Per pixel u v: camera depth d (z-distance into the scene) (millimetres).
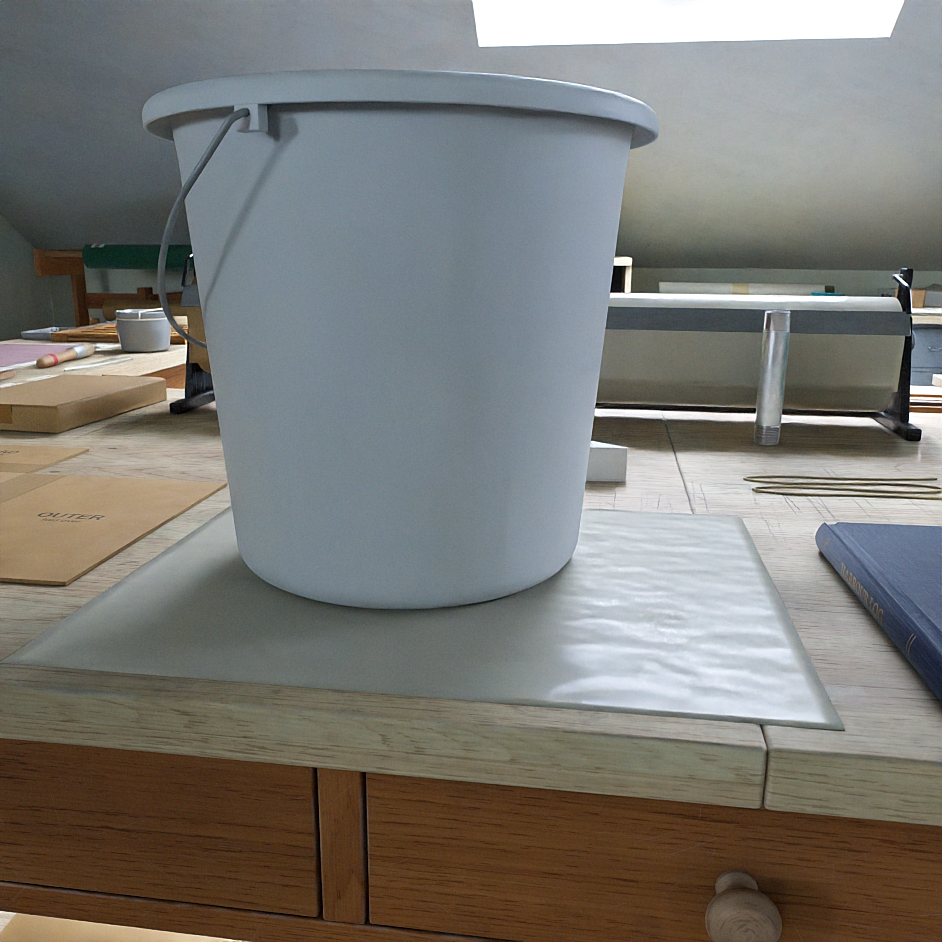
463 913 462
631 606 515
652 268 3797
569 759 384
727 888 429
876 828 416
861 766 365
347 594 494
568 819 439
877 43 2594
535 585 545
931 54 2614
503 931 461
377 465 465
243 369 481
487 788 441
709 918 410
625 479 790
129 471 811
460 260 435
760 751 371
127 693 411
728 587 545
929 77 2696
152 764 467
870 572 512
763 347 921
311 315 446
